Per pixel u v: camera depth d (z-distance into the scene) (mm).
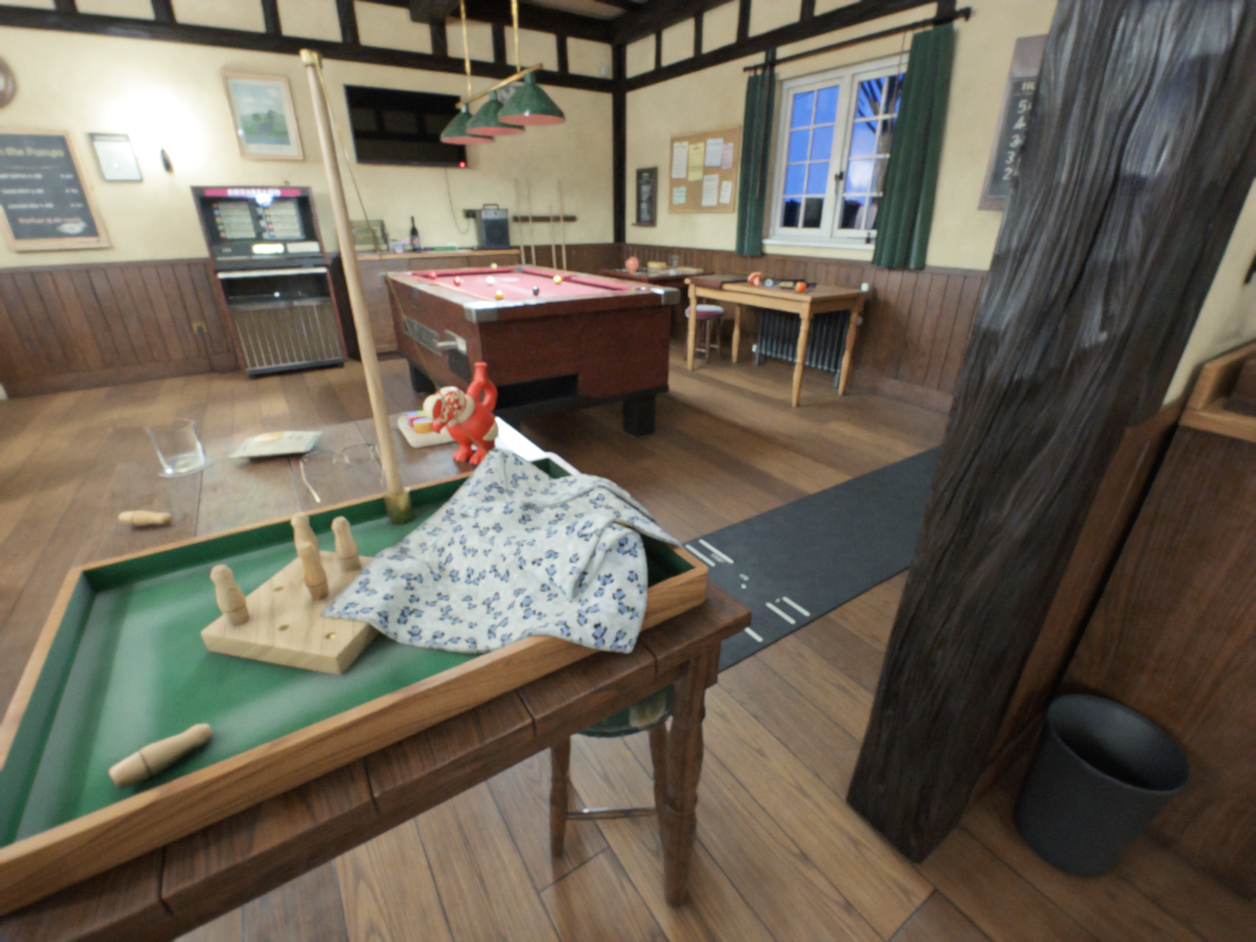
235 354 4601
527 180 5466
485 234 5083
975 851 1127
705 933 999
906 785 1073
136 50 3703
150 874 429
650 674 656
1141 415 794
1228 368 943
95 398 3980
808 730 1404
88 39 3560
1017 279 711
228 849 448
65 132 3648
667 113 5173
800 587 1942
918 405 3800
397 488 877
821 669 1595
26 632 1713
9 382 3944
